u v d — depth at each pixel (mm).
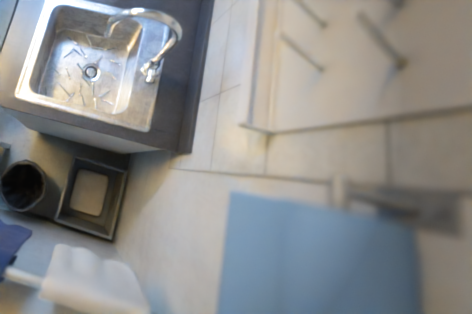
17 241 675
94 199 1671
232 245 360
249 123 519
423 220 269
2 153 1666
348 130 366
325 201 375
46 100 955
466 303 230
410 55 310
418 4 315
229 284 347
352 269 231
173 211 852
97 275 605
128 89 992
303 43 477
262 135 533
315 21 435
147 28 1017
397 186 296
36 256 1030
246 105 503
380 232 232
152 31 1014
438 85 278
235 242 356
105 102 1124
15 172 1560
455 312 235
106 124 930
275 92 527
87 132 1028
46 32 1050
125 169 1695
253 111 524
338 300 230
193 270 655
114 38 1190
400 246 228
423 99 287
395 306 217
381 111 325
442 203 258
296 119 449
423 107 286
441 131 273
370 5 372
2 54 1007
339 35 409
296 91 464
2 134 1830
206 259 614
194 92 884
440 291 247
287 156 458
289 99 476
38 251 1086
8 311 647
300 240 264
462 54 266
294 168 437
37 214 1691
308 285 247
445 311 241
